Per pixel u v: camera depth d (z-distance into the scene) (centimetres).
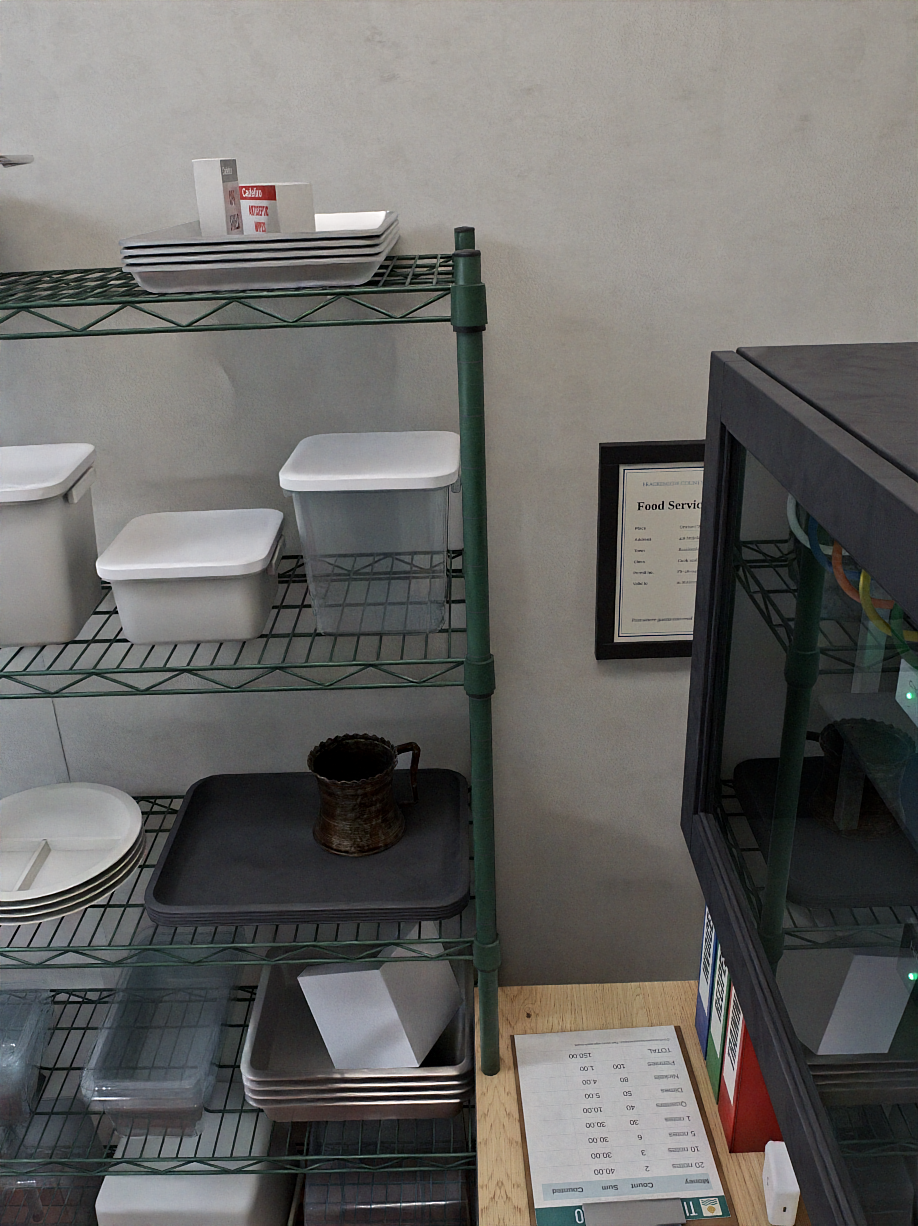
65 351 130.1
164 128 119.6
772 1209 110.4
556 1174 118.2
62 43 115.9
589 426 134.0
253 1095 139.7
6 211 123.3
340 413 133.3
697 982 145.5
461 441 98.8
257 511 123.6
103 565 108.8
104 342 129.6
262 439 134.7
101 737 153.1
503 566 141.9
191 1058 179.7
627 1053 134.0
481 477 99.8
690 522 137.7
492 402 132.7
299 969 161.9
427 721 151.9
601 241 124.7
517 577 142.6
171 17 114.9
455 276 92.7
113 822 141.5
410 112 118.9
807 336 129.2
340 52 116.4
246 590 110.6
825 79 117.3
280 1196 166.1
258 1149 160.4
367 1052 141.2
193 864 135.4
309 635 116.5
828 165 121.1
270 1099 141.0
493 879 119.8
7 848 136.7
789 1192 108.9
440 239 124.6
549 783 156.3
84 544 118.3
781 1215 110.4
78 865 133.3
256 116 119.1
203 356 130.4
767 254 125.2
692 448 133.0
